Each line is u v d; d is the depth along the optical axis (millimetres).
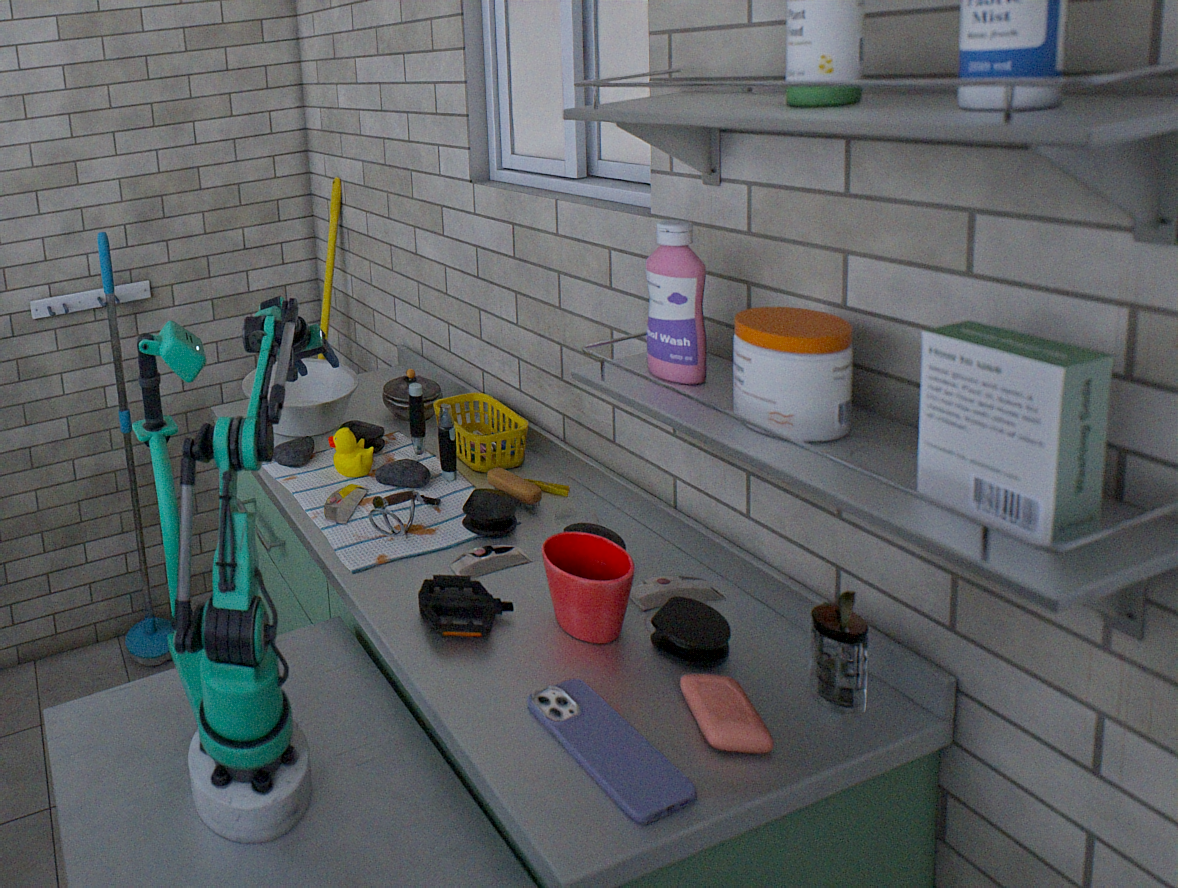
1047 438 635
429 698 954
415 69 1708
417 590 1143
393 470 1408
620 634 1018
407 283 1873
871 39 837
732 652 969
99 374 2258
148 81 2192
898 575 885
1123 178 629
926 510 711
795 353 832
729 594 1064
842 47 766
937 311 812
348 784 928
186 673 1007
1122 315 677
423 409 1490
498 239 1509
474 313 1621
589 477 1332
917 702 869
